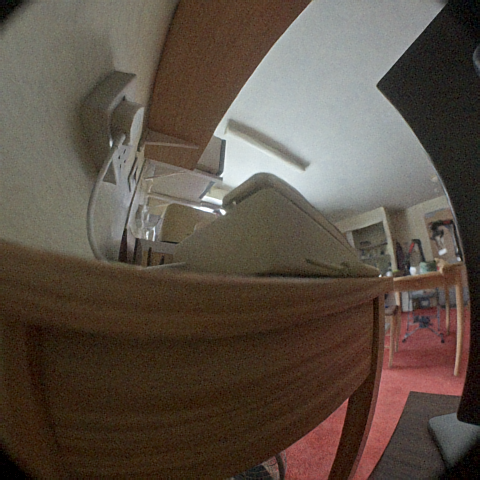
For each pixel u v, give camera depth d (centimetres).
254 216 10.4
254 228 10.2
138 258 36.7
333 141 163.8
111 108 11.2
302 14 51.2
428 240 232.5
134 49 12.6
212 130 46.3
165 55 23.2
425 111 7.1
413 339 106.0
